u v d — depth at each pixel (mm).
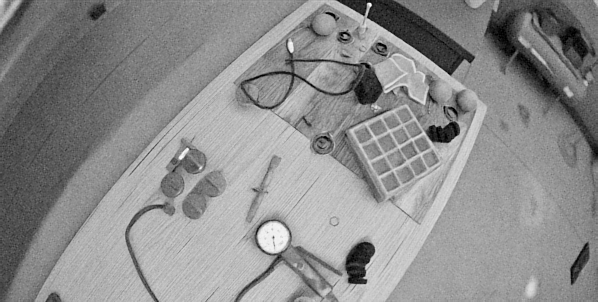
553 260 1333
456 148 645
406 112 602
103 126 469
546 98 1843
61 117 362
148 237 557
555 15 1176
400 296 1322
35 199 381
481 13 743
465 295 1305
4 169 283
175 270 536
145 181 600
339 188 608
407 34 810
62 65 311
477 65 1888
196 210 534
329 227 579
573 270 1241
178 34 493
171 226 569
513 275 1327
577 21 1062
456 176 623
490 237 1426
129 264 533
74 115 388
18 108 270
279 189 604
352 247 565
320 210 591
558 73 1412
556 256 1342
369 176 598
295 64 712
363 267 521
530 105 1794
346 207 594
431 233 1443
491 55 1947
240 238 566
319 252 561
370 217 587
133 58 436
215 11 533
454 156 637
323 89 688
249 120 658
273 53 723
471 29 704
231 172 614
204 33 554
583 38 1018
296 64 712
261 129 651
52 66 295
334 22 715
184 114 660
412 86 689
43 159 365
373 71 650
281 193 602
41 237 434
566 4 1127
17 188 326
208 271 540
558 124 1753
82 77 360
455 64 760
